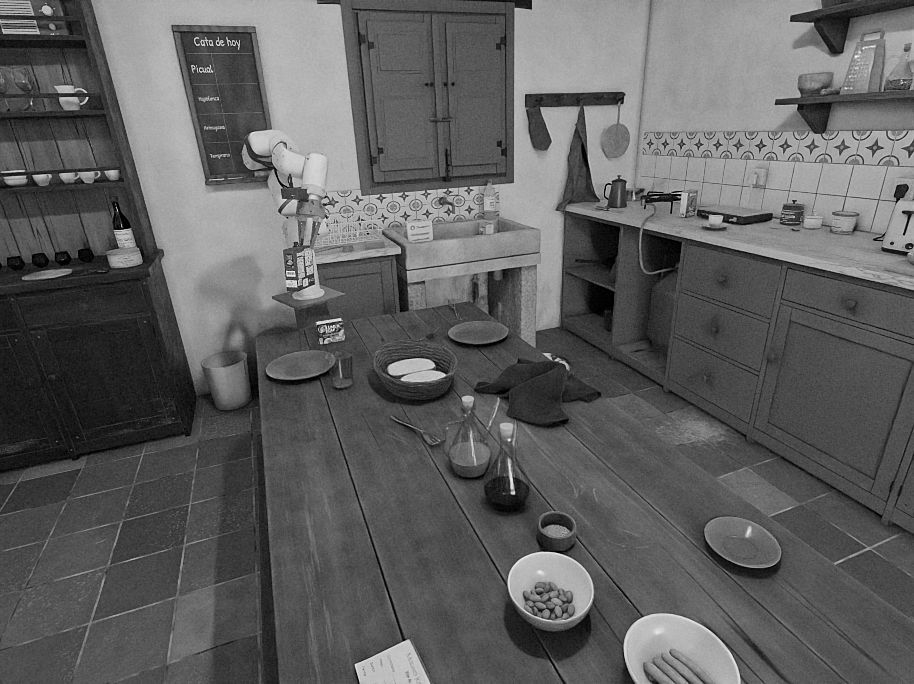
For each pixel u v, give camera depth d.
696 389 2.630
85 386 2.383
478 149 3.079
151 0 2.347
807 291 1.996
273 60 2.598
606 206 3.108
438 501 0.965
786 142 2.559
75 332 2.286
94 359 2.358
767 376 2.228
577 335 3.663
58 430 2.400
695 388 2.635
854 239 2.173
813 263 1.930
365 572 0.817
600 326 3.561
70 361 2.325
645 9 3.218
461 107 2.957
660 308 2.970
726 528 0.856
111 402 2.448
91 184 2.300
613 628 0.709
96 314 2.292
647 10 3.225
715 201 3.013
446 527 0.901
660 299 2.956
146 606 1.682
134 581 1.779
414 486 1.008
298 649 0.700
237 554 1.875
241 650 1.524
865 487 1.920
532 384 1.262
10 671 1.493
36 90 2.291
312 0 2.570
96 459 2.474
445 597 0.767
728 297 2.346
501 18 2.888
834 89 2.183
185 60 2.449
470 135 3.032
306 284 1.649
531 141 3.247
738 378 2.373
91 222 2.535
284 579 0.811
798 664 0.653
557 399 1.265
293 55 2.622
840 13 2.088
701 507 0.922
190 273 2.801
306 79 2.679
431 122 2.929
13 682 1.462
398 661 0.669
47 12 2.098
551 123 3.255
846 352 1.905
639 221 2.769
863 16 2.166
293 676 0.665
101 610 1.675
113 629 1.608
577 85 3.230
